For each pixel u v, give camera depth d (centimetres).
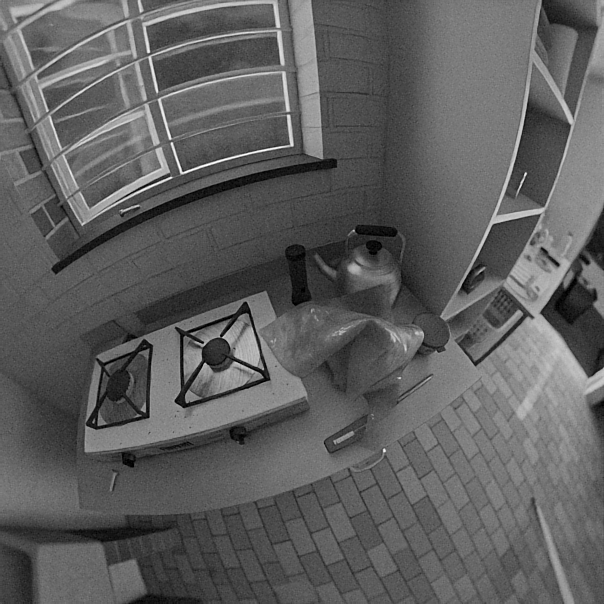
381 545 61.2
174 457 31.8
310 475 30.0
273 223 52.4
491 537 43.5
